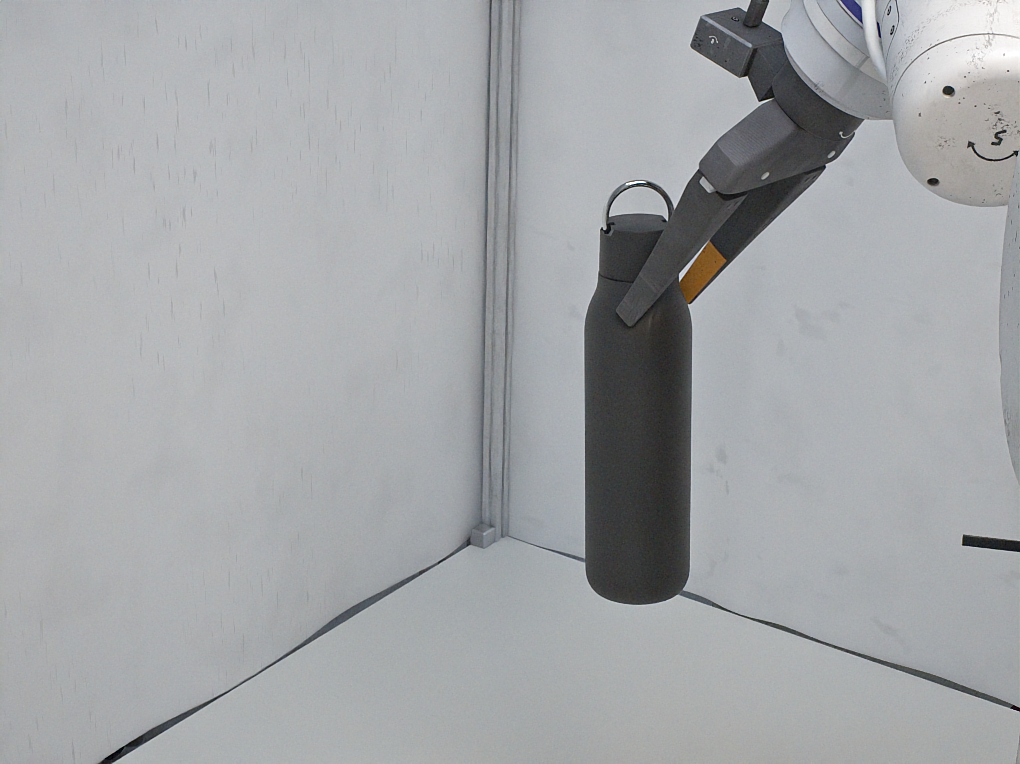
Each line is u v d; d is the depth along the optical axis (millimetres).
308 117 1920
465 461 2262
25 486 1746
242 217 1879
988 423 1956
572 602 2187
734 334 2079
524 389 2241
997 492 1972
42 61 1651
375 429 2125
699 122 2031
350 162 1991
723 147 1346
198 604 1963
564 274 2169
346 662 2073
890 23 1191
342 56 1943
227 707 1996
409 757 1929
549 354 2209
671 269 1422
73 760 1877
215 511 1947
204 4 1780
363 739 1953
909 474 2017
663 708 2011
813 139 1372
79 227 1729
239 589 2000
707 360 2111
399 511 2188
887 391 2002
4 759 1809
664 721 1991
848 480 2054
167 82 1772
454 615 2158
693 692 2037
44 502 1768
